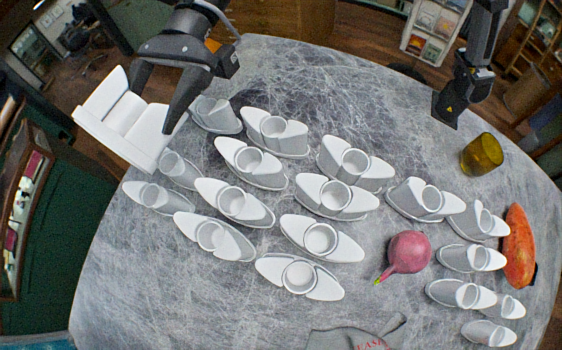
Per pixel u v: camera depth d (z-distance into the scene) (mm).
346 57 463
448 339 216
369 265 295
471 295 205
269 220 299
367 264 296
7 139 728
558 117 624
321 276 236
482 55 184
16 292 353
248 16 1220
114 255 334
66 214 783
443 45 910
